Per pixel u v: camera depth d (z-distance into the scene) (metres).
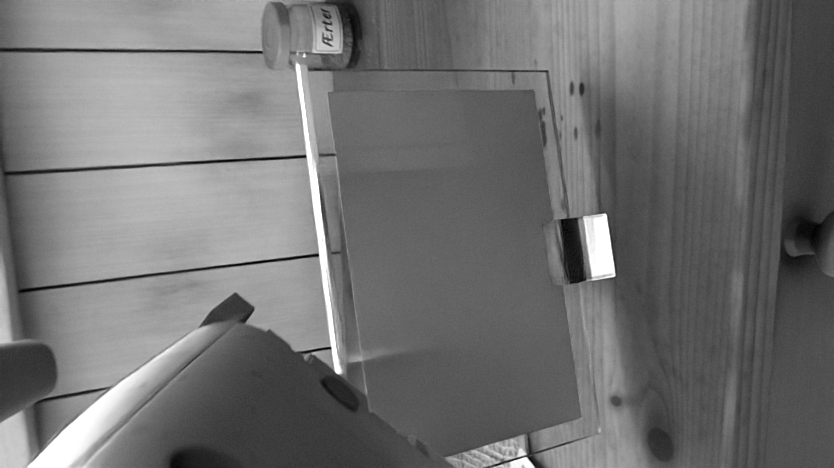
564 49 0.323
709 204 0.257
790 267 0.312
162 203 0.577
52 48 0.524
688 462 0.279
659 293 0.284
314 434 0.063
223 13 0.579
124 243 0.567
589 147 0.314
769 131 0.246
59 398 0.561
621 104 0.293
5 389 0.100
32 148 0.526
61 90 0.530
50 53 0.523
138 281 0.577
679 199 0.270
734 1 0.238
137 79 0.555
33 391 0.105
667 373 0.285
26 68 0.517
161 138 0.570
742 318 0.253
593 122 0.310
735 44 0.240
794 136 0.301
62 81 0.530
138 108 0.558
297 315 0.647
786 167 0.301
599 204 0.312
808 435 0.339
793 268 0.313
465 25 0.399
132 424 0.050
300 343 0.652
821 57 0.303
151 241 0.577
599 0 0.298
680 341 0.277
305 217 0.638
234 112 0.595
